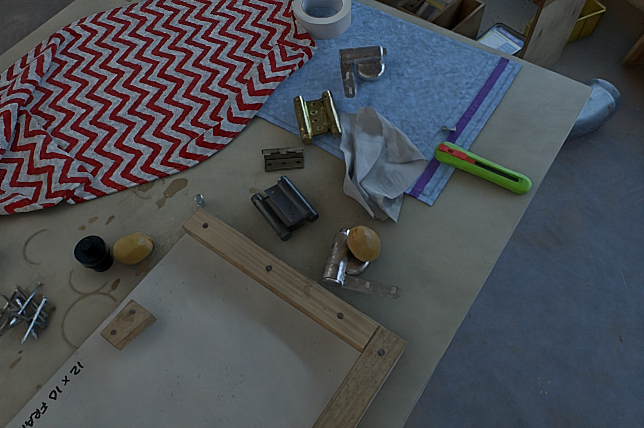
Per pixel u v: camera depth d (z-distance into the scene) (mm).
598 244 1686
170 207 812
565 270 1645
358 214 791
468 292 720
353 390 620
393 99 901
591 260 1659
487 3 2302
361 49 910
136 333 682
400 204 794
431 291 723
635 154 1859
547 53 1962
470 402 1457
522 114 876
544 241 1700
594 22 2110
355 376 628
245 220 794
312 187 820
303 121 856
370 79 917
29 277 761
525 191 787
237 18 1019
